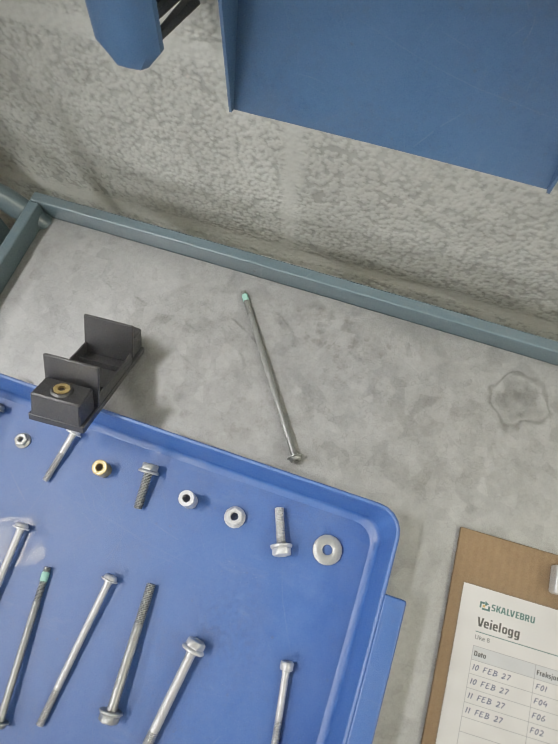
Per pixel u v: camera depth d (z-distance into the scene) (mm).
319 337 498
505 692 384
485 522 434
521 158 344
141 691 388
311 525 431
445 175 453
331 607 408
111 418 429
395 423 467
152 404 475
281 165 510
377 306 499
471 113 329
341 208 538
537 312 585
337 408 472
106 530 431
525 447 457
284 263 503
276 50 337
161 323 505
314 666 393
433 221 510
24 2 431
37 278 525
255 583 415
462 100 324
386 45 312
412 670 395
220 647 399
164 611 408
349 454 457
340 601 410
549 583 411
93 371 394
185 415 471
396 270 603
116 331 450
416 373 484
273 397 469
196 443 411
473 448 458
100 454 455
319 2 303
